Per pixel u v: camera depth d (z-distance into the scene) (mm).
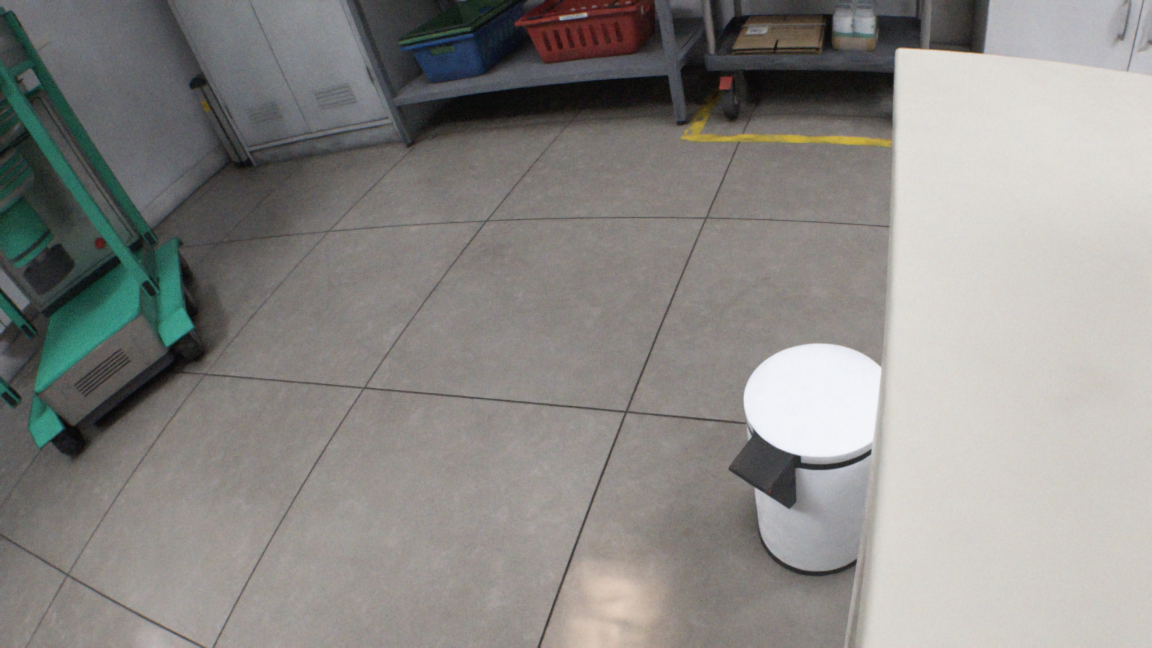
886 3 1833
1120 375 90
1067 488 79
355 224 1690
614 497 988
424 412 1151
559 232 1486
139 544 1019
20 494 1163
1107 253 109
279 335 1388
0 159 866
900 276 109
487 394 1161
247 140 2121
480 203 1642
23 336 1576
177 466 1145
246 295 1544
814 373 726
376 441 1119
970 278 107
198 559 984
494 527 974
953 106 152
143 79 1851
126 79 1777
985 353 95
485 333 1276
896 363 96
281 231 1763
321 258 1595
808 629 826
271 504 1049
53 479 1180
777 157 1612
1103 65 1528
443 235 1560
